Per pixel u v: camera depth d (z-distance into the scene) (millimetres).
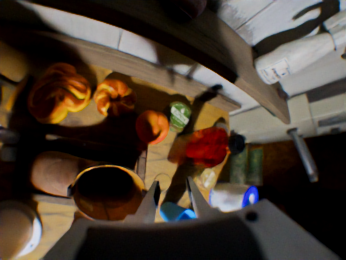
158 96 382
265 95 195
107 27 208
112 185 243
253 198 334
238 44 184
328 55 176
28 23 151
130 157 305
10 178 146
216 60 130
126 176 263
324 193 609
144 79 363
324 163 789
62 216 188
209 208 71
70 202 193
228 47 156
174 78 351
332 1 89
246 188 324
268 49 224
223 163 472
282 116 253
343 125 314
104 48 250
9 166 150
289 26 157
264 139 686
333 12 101
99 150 252
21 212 137
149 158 330
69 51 233
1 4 99
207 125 464
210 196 401
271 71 174
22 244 104
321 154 832
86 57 262
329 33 93
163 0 109
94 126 274
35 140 193
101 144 257
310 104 310
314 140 920
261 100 199
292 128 419
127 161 299
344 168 622
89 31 210
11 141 148
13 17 128
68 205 189
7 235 87
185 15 104
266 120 461
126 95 297
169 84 383
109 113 273
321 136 861
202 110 467
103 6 72
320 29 135
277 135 567
